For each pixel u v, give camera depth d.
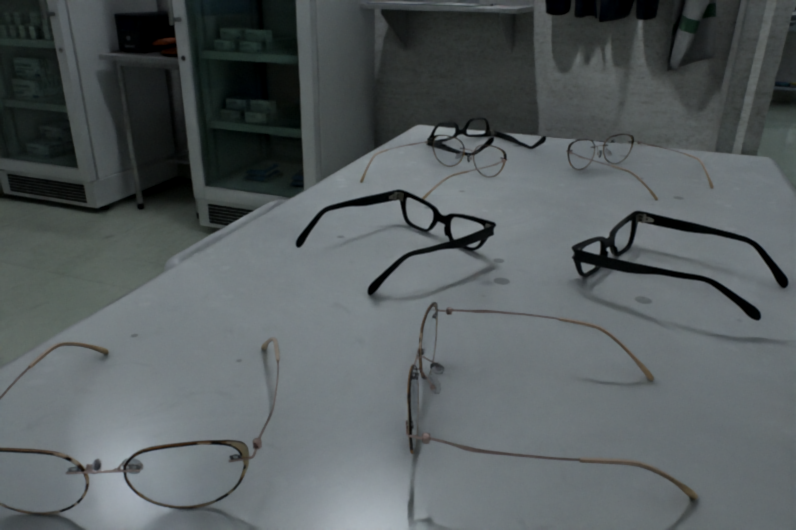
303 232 0.574
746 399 0.390
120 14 2.900
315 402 0.379
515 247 0.609
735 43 2.427
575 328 0.467
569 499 0.311
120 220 3.084
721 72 2.593
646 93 2.718
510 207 0.718
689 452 0.344
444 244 0.529
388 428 0.358
